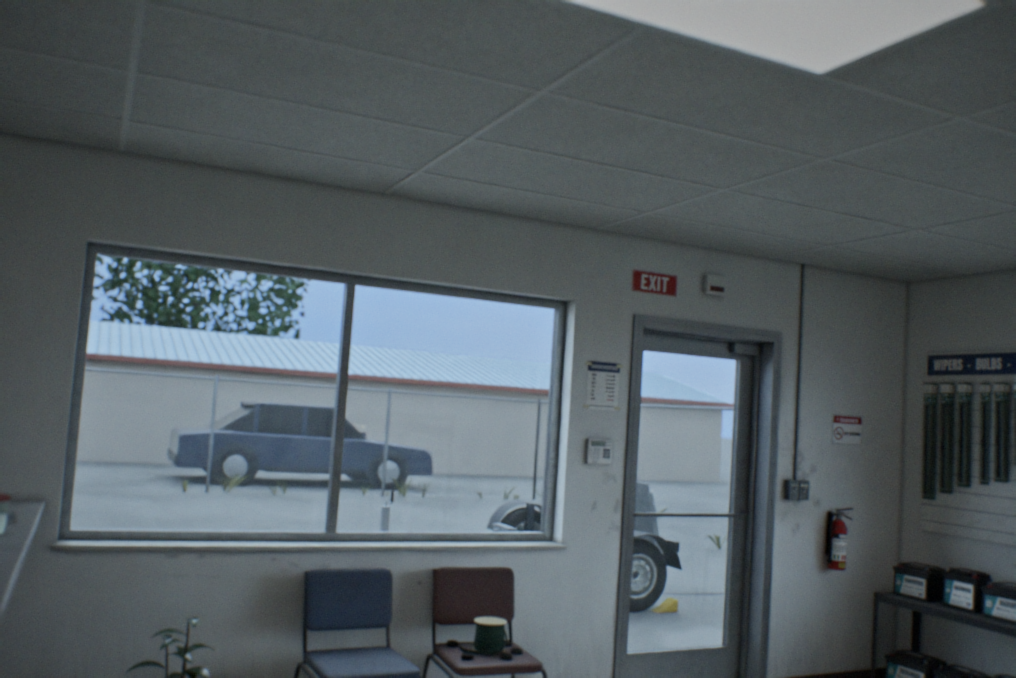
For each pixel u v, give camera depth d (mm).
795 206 4135
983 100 2682
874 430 5734
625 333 4966
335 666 3755
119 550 3828
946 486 5434
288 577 4128
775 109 2892
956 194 3739
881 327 5803
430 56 2643
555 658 4691
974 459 5327
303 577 4157
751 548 5397
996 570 5143
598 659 4799
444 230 4538
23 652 3651
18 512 3330
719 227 4684
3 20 2545
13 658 3635
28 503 3594
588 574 4797
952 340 5569
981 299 5407
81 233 3823
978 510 5269
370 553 4298
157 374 13958
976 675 4948
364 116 3232
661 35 2394
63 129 3625
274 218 4179
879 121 2933
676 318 5116
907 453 5799
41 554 3699
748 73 2611
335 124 3354
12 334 3693
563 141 3387
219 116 3339
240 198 4116
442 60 2668
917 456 5726
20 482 3679
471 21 2384
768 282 5416
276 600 4100
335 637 4207
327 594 4055
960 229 4356
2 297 3683
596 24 2353
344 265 4311
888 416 5793
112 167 3888
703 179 3785
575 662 4740
